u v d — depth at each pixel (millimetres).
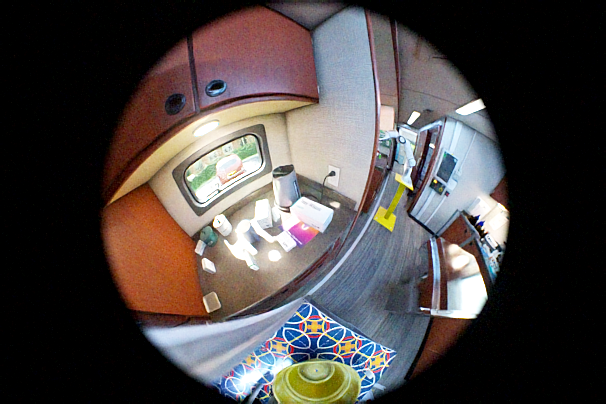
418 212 1160
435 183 624
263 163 653
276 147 639
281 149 674
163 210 165
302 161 693
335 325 207
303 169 734
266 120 473
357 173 437
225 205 563
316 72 184
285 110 452
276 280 323
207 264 280
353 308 633
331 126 386
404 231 1211
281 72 128
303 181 780
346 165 461
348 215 536
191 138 170
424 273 323
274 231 501
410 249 931
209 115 117
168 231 171
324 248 417
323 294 851
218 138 337
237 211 630
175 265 129
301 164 719
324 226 457
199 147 273
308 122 457
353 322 481
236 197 605
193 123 92
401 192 1045
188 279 162
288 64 106
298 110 437
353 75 123
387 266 908
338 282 938
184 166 239
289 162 783
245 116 332
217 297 203
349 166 451
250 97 162
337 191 603
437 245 222
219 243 439
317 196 672
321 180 658
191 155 250
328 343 128
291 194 543
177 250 192
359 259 1108
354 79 137
